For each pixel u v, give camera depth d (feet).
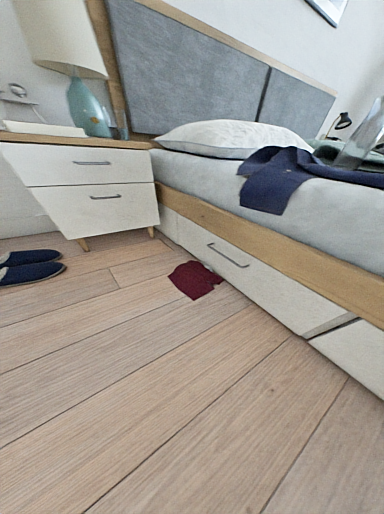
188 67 2.349
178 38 2.121
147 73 2.192
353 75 4.302
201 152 2.023
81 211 2.123
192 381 1.381
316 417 1.257
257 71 2.851
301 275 1.368
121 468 0.994
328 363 1.588
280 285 1.607
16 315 1.730
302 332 1.677
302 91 3.554
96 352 1.503
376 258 1.041
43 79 1.981
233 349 1.624
